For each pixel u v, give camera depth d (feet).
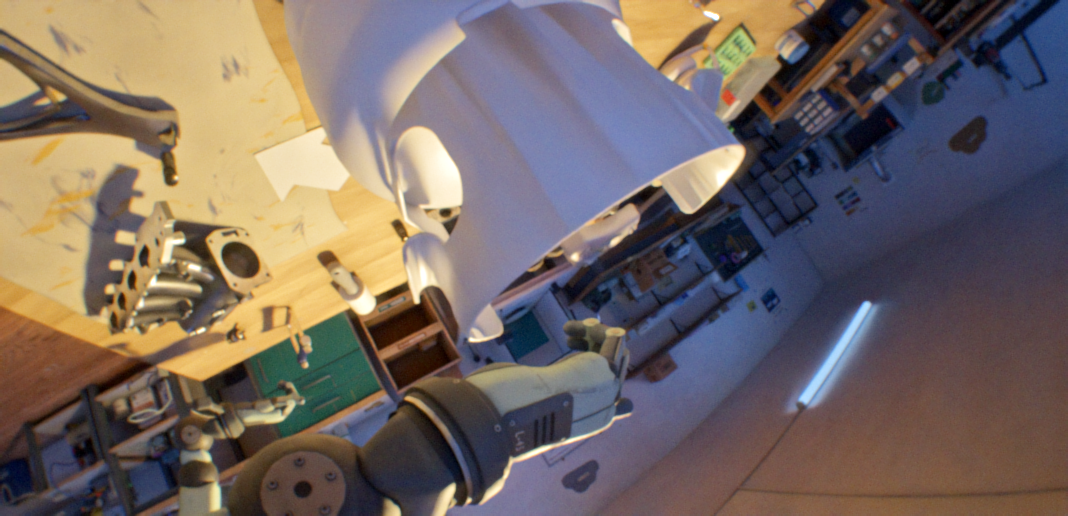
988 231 6.272
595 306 9.872
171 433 5.674
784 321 12.401
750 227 13.727
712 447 8.243
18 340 3.313
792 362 9.541
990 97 6.285
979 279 5.274
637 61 0.446
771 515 4.693
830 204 12.423
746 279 12.636
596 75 0.420
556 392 0.627
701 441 8.969
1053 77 4.548
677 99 0.434
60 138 0.628
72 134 0.648
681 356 10.836
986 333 4.048
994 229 6.077
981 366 3.661
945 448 3.188
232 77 0.867
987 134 6.765
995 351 3.603
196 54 0.742
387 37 0.459
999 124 6.350
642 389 10.167
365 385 6.702
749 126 12.426
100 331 1.270
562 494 8.667
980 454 2.665
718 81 0.511
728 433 8.366
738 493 5.825
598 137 0.400
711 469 7.291
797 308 12.822
